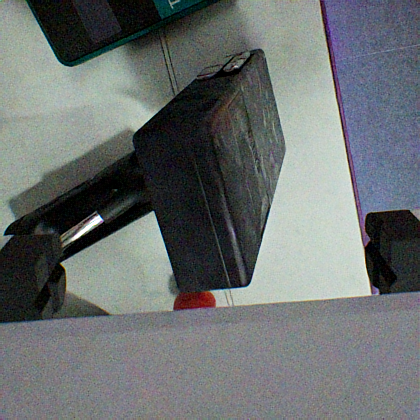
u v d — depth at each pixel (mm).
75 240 231
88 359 59
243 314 67
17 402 53
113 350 60
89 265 288
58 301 113
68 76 259
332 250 268
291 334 62
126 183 240
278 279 276
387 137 1189
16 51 259
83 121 265
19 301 101
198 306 262
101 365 58
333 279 273
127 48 251
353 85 1165
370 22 1124
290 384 54
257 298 281
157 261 282
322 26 238
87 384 55
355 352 58
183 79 252
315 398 52
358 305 68
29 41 256
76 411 51
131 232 279
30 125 269
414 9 1106
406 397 52
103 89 259
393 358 57
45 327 66
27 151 273
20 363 58
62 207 250
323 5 235
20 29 255
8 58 260
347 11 1123
